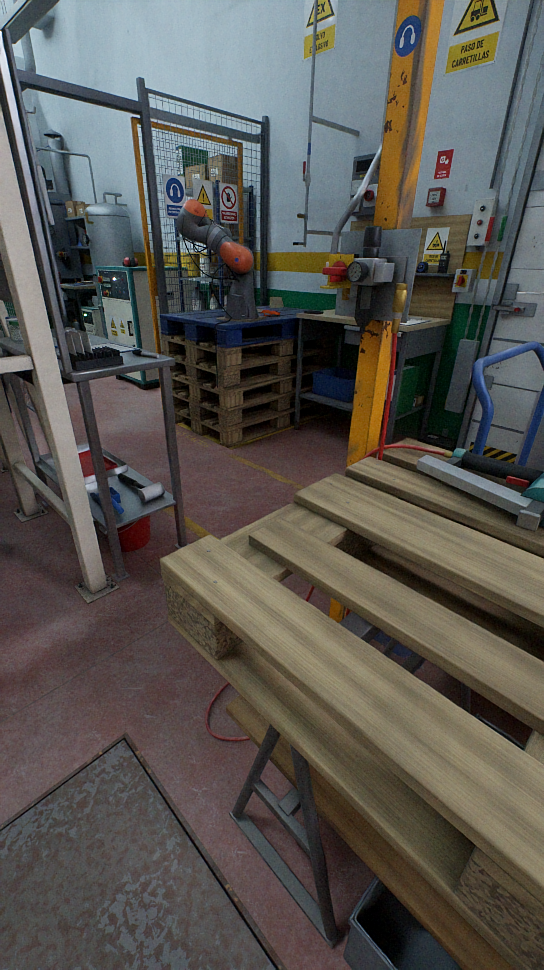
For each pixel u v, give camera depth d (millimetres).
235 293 2856
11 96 1063
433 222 2721
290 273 3688
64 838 1015
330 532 805
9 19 3615
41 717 1285
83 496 1562
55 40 5054
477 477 877
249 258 2742
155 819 1052
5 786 1117
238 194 3478
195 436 3330
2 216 1116
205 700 1341
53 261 1237
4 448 2075
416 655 1177
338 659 523
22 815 1056
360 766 528
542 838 363
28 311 1233
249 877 958
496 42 2236
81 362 1422
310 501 867
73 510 1554
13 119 1080
